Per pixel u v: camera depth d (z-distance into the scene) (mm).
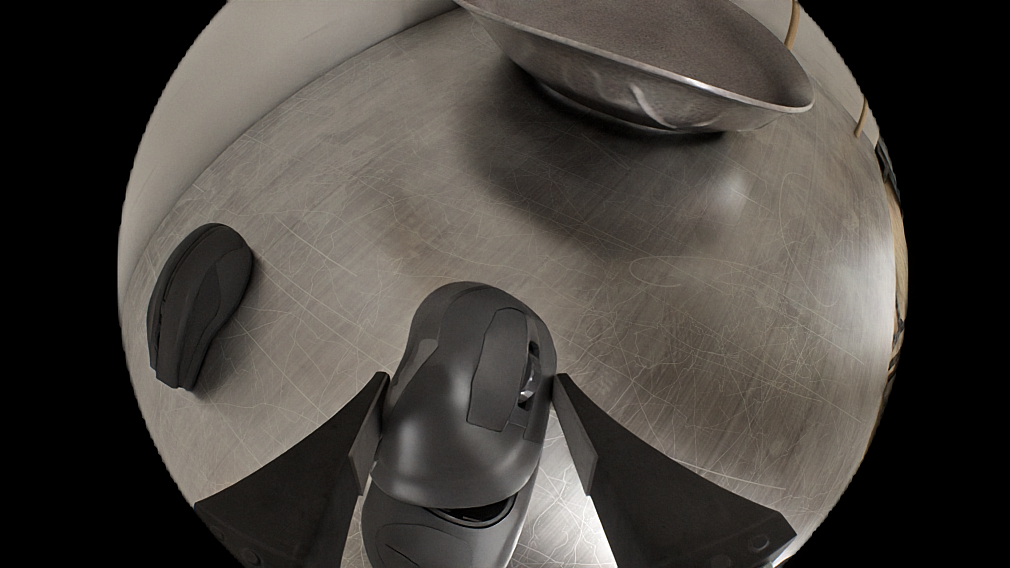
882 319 169
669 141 226
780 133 249
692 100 156
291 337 159
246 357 152
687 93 149
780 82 209
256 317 162
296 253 180
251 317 162
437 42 279
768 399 150
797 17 202
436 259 180
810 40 535
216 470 121
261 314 163
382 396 109
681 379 156
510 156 212
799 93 177
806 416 143
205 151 215
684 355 161
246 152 218
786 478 128
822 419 141
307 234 185
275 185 202
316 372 152
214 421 134
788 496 123
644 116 192
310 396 147
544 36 146
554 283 176
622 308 171
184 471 112
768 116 162
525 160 211
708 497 59
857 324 168
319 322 163
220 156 219
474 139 218
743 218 200
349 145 217
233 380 146
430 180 203
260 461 129
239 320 161
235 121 227
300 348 157
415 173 205
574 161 212
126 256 157
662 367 159
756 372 157
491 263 180
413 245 183
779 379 154
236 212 193
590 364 159
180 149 186
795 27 222
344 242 183
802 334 166
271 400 144
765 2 572
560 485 135
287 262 177
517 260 181
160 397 131
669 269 182
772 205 207
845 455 125
